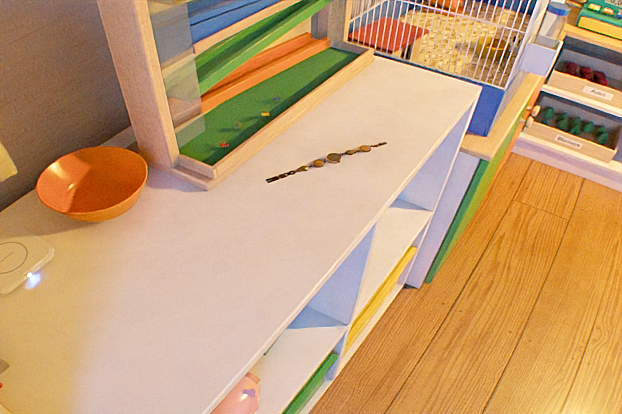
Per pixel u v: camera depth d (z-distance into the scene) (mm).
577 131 1778
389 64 854
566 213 1639
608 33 1367
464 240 1548
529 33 817
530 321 1330
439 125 724
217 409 667
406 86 802
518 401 1156
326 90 751
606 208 1659
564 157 1762
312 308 897
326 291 819
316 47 781
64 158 588
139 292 507
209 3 574
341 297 808
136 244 554
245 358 456
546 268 1466
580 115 1852
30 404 411
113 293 505
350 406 1158
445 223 1154
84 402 417
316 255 547
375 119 732
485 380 1203
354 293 775
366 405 1160
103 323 479
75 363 445
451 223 1166
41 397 417
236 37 658
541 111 1914
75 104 640
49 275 519
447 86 806
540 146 1776
